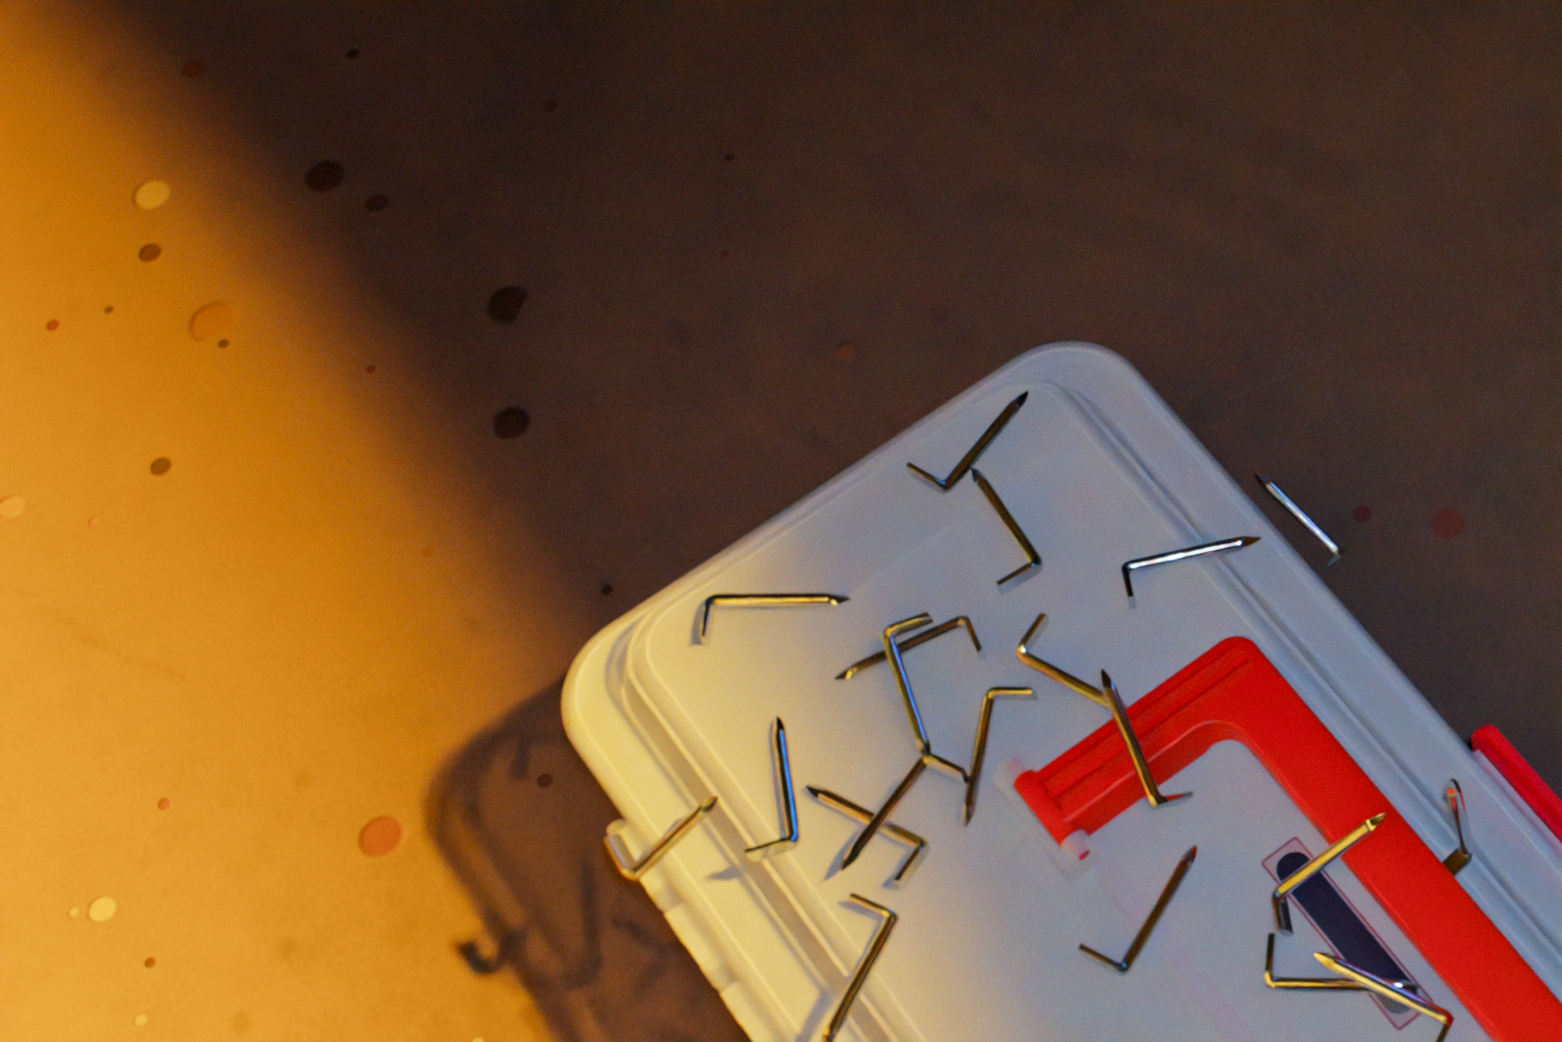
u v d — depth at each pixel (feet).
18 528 3.043
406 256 3.201
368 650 2.963
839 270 3.178
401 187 3.247
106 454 3.085
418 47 3.344
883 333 3.136
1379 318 3.131
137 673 2.956
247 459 3.078
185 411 3.109
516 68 3.325
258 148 3.278
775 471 3.055
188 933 2.816
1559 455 3.042
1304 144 3.246
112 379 3.131
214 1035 2.765
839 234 3.201
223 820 2.874
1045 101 3.284
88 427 3.102
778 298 3.162
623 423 3.088
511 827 2.863
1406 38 3.316
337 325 3.158
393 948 2.804
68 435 3.098
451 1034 2.760
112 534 3.037
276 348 3.146
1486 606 2.957
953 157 3.249
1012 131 3.265
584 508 3.039
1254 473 3.040
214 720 2.928
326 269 3.195
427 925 2.814
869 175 3.240
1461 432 3.058
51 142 3.290
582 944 2.801
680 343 3.136
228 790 2.890
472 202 3.235
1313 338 3.120
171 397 3.118
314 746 2.911
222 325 3.162
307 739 2.915
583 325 3.151
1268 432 3.064
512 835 2.859
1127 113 3.273
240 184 3.254
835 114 3.282
